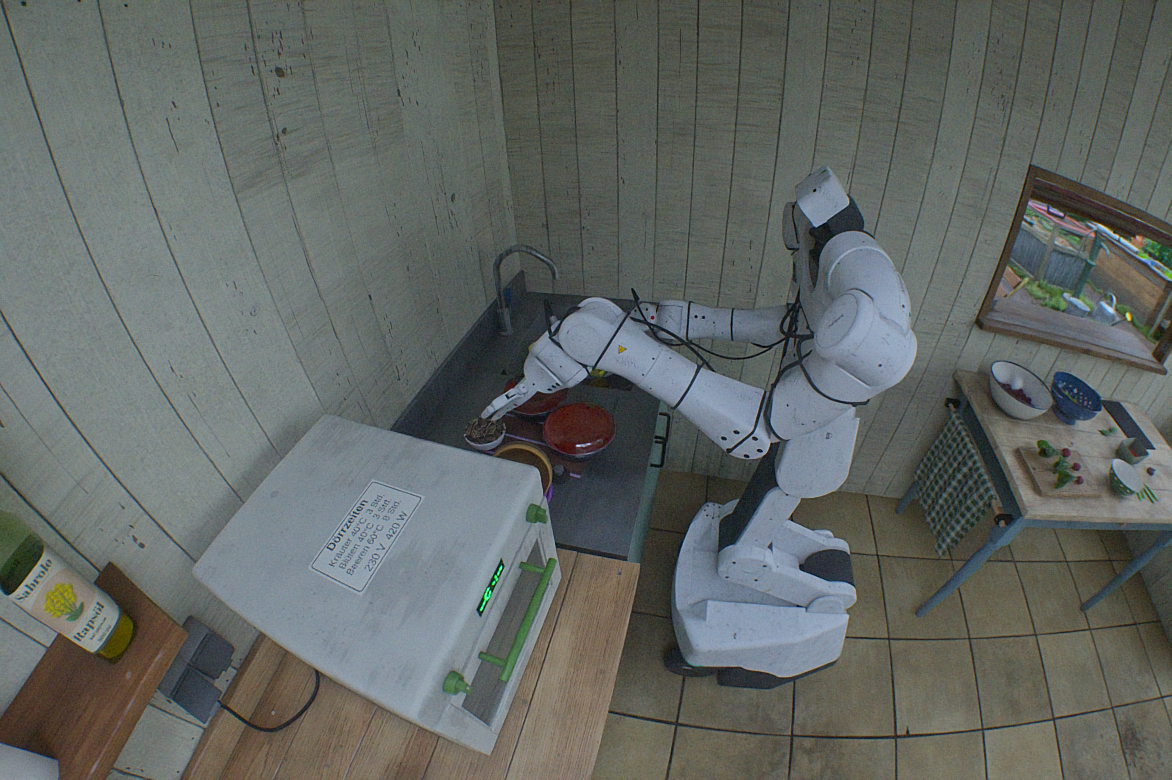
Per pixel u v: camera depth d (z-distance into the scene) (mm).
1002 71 770
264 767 468
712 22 965
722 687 1336
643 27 1017
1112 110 661
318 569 449
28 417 252
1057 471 930
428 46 837
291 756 495
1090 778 685
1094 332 1197
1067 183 865
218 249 496
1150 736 675
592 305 713
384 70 731
